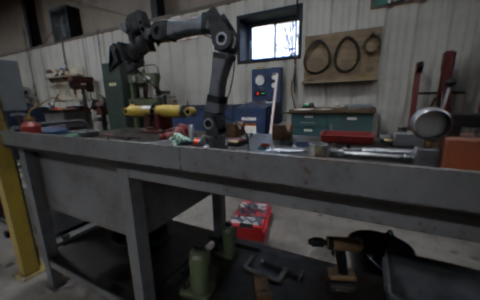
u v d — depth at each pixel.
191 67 4.345
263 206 2.162
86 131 1.562
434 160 0.506
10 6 7.235
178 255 1.392
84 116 5.916
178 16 4.252
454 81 0.854
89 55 5.569
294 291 1.114
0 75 1.309
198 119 3.572
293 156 0.539
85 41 5.545
